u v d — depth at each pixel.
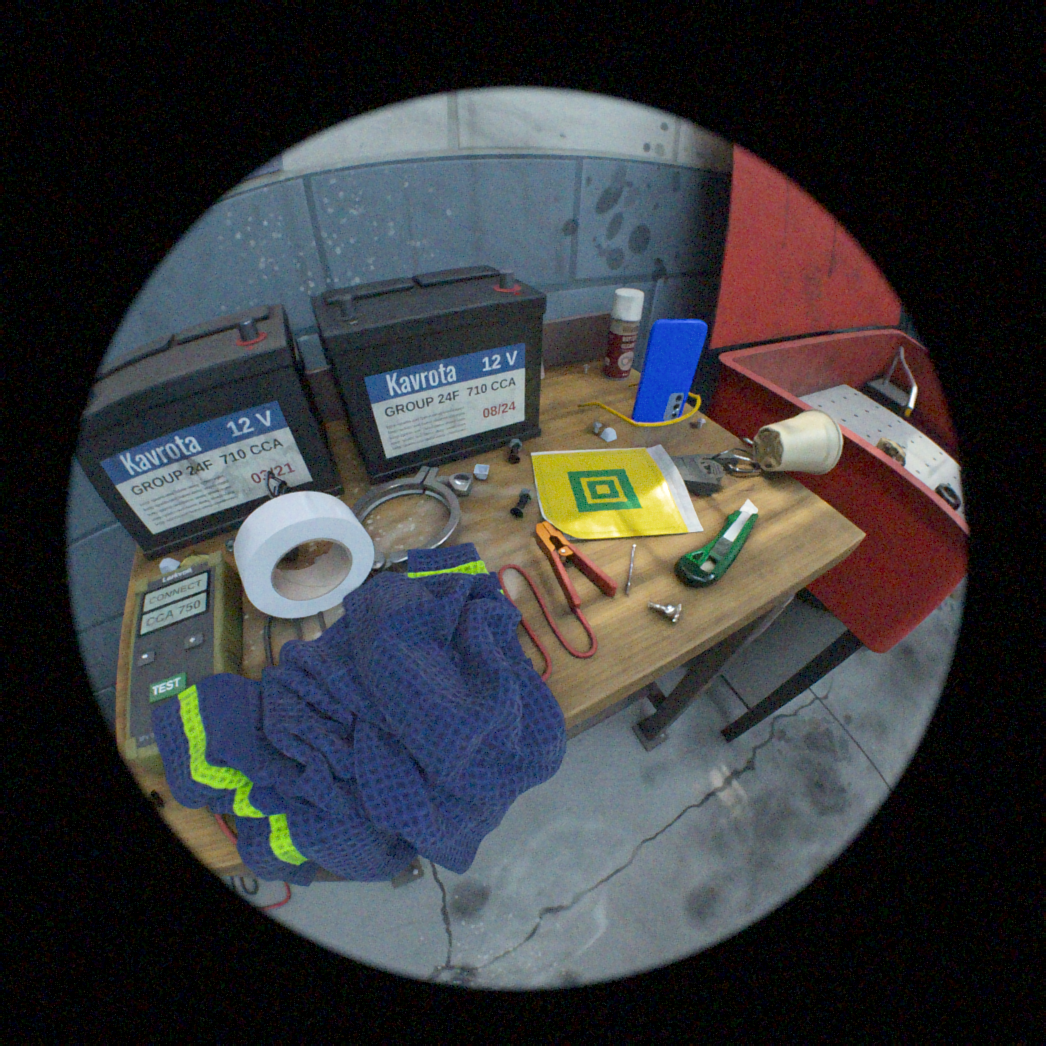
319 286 0.508
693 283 0.784
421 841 0.255
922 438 0.825
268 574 0.319
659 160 0.573
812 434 0.475
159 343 0.376
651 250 0.691
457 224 0.532
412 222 0.505
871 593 0.584
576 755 1.080
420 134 0.428
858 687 1.175
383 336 0.397
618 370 0.703
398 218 0.494
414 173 0.462
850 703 1.141
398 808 0.256
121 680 0.326
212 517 0.440
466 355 0.456
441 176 0.478
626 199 0.604
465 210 0.523
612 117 0.493
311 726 0.276
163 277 0.398
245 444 0.404
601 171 0.555
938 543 0.460
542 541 0.429
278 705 0.294
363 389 0.428
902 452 0.659
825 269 0.716
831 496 0.603
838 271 0.736
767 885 0.824
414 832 0.253
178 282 0.414
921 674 1.177
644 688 0.991
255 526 0.312
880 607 0.574
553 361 0.742
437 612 0.313
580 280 0.678
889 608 0.560
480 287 0.465
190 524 0.431
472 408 0.509
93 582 0.603
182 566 0.412
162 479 0.381
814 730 1.094
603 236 0.636
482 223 0.545
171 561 0.416
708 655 0.728
